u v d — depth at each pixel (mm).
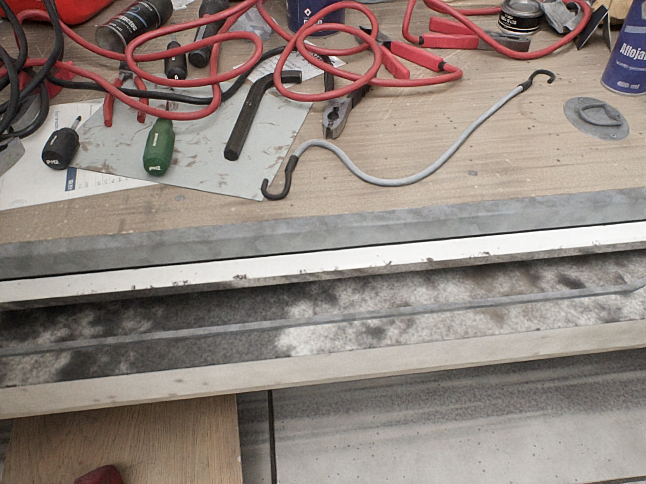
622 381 979
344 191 597
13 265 539
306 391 972
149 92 698
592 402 951
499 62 798
